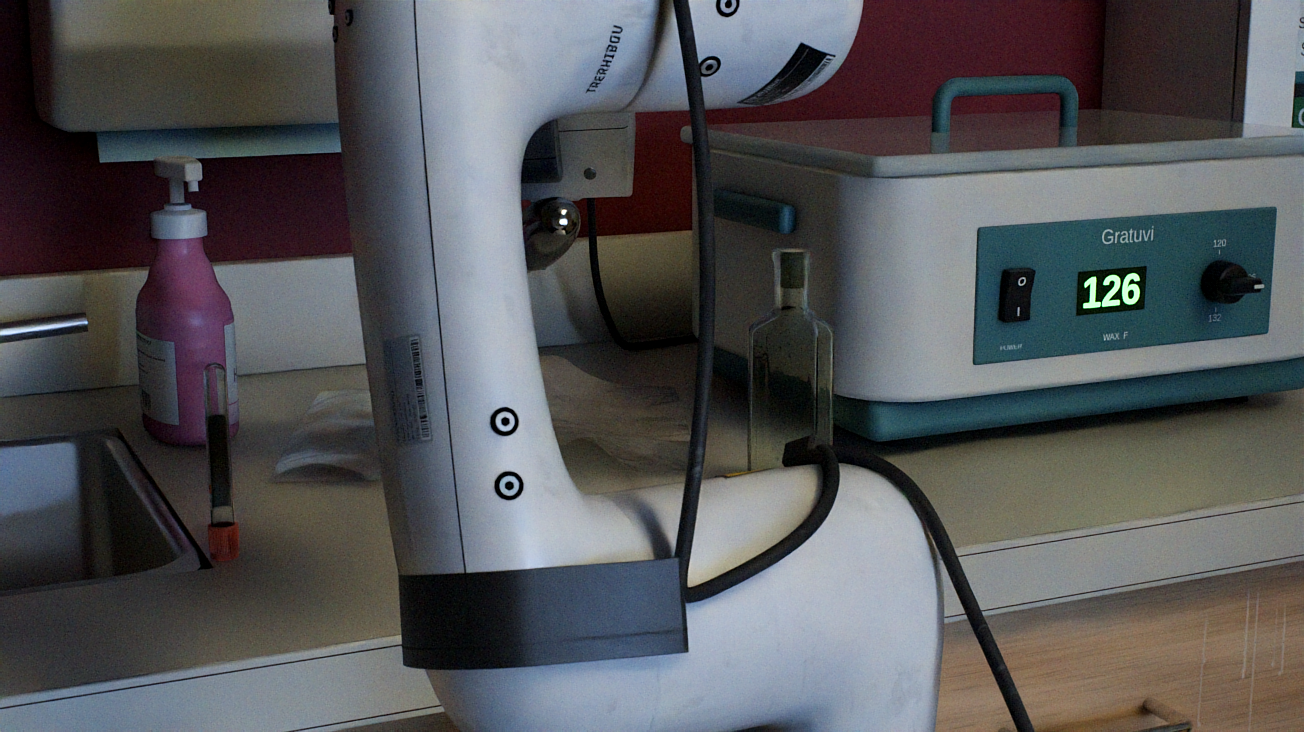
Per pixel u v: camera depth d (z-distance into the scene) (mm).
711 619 523
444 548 508
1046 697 947
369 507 947
